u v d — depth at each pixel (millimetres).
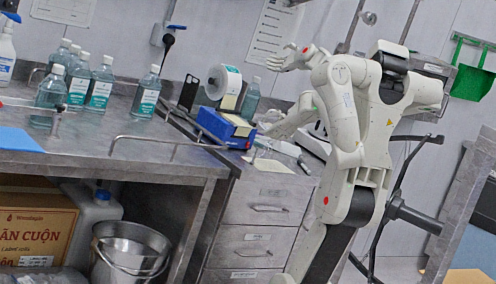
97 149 2864
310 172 3508
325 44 4264
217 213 3335
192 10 3678
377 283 4477
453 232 1645
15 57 3071
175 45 3697
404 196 5218
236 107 3543
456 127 5264
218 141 3211
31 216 3157
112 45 3501
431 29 4731
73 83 3092
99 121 3140
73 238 3377
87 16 3372
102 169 2876
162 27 3560
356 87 2996
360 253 5173
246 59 3977
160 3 3563
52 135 2807
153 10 3555
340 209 3041
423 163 5201
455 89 5018
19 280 3031
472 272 2544
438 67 4626
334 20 4235
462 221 1644
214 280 3434
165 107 3622
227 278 3477
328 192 3085
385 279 5293
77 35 3383
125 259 3170
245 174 3258
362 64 2955
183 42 3717
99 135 3000
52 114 2816
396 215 4358
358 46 4420
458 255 4140
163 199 3553
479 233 4095
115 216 3445
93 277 3231
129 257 3168
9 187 3227
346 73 2901
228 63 3923
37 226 3192
